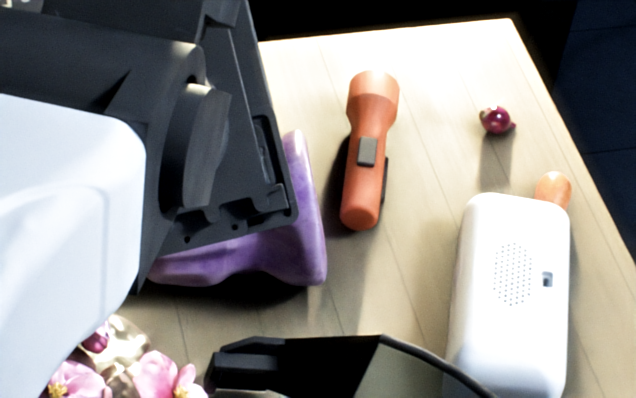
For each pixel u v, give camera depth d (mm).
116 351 634
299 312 836
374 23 2119
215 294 840
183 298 836
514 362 771
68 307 330
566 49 2418
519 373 771
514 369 771
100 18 419
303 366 757
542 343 780
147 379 573
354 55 1000
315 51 999
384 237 883
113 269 346
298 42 1004
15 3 1406
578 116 2302
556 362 775
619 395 813
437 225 894
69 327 335
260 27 2091
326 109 959
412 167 927
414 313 843
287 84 973
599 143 2262
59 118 339
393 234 885
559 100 2325
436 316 843
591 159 2234
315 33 2091
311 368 755
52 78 360
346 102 965
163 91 354
